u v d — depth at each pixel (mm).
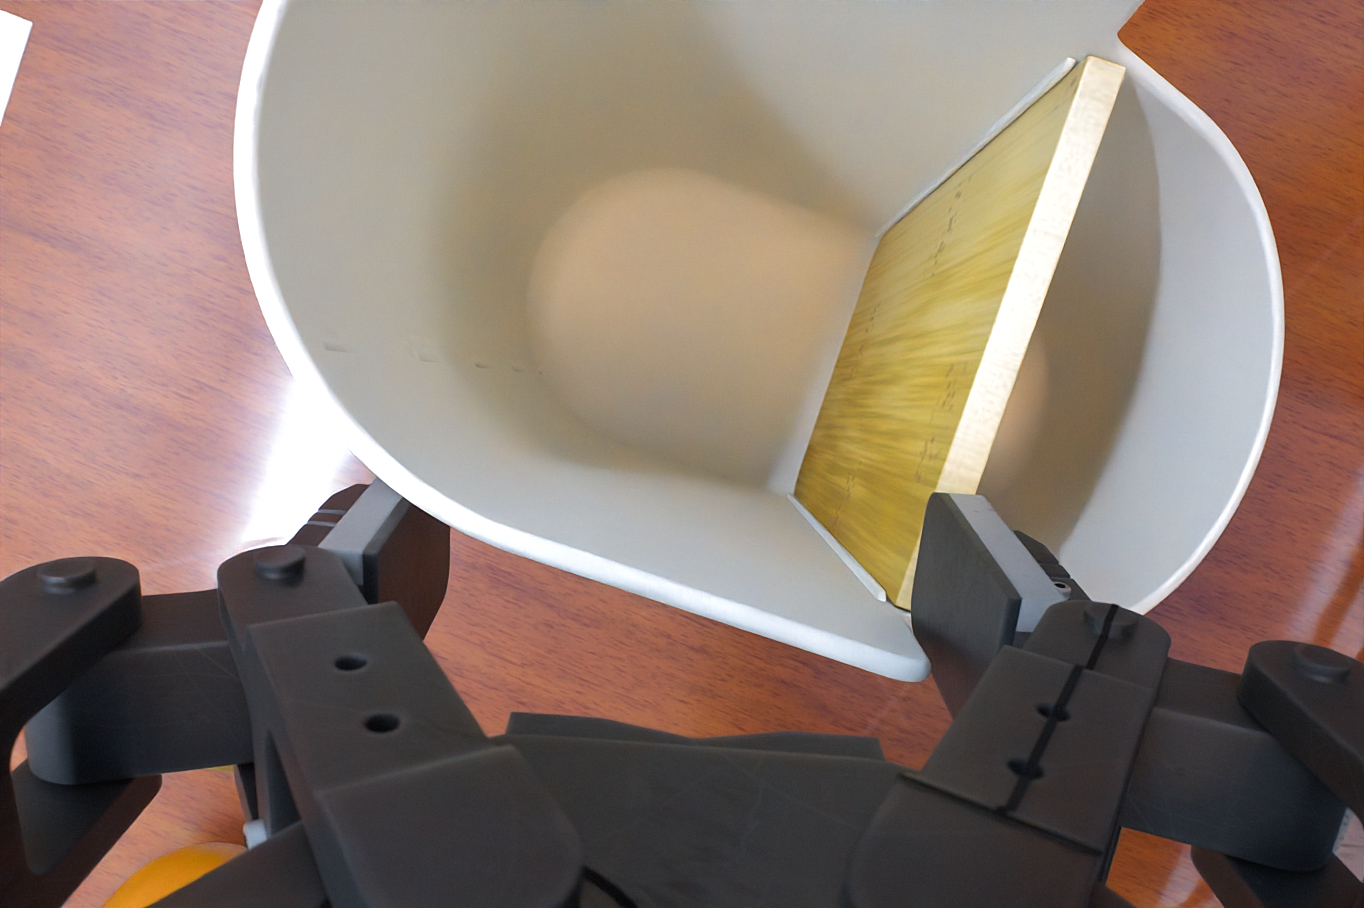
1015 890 56
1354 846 295
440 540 145
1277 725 95
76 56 316
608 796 75
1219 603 321
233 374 323
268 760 83
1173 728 100
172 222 319
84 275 321
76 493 327
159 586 329
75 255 321
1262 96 309
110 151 318
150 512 327
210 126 317
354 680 76
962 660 126
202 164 318
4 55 316
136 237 320
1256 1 307
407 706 73
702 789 76
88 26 315
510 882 54
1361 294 312
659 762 79
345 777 65
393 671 78
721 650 326
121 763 100
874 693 326
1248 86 309
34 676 85
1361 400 315
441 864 55
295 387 323
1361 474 317
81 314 322
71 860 92
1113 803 68
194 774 333
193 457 325
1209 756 99
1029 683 82
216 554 327
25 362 324
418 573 133
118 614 97
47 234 321
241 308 321
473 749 69
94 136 318
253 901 63
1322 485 317
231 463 325
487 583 326
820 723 327
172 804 334
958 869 57
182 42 315
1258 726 98
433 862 55
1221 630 322
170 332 322
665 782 77
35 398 325
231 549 327
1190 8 307
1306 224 311
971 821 61
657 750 81
